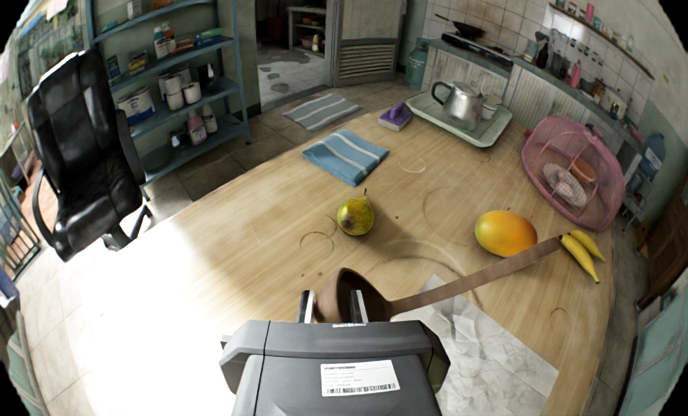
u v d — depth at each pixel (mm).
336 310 169
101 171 867
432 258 420
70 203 716
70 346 689
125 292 324
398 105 664
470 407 257
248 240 421
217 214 451
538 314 346
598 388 692
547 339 314
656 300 737
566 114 1509
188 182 1562
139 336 282
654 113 955
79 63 587
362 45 2498
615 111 1202
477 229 418
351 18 2077
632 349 760
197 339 302
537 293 374
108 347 253
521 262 245
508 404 251
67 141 702
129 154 793
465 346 320
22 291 702
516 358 299
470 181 558
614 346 842
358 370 102
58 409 345
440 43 2009
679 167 811
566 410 217
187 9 1150
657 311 664
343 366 104
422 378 96
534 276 398
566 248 442
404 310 257
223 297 350
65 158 715
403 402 84
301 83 2637
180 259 382
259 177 521
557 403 232
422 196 514
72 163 763
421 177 552
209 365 280
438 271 404
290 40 3509
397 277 395
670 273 643
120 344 264
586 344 292
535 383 266
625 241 1440
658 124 953
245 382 90
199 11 1222
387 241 438
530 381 270
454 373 294
